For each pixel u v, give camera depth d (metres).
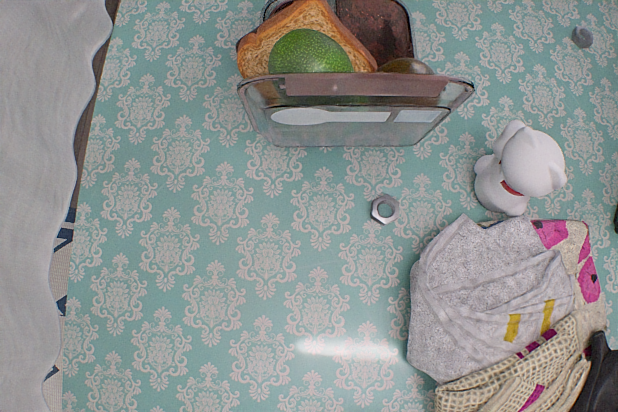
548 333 0.460
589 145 0.569
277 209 0.549
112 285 0.531
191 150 0.561
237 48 0.495
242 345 0.521
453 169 0.560
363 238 0.544
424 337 0.464
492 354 0.453
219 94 0.575
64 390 0.507
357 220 0.547
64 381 0.509
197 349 0.520
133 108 0.571
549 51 0.594
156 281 0.533
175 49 0.586
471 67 0.585
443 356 0.459
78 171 1.496
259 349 0.520
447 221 0.548
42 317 0.481
